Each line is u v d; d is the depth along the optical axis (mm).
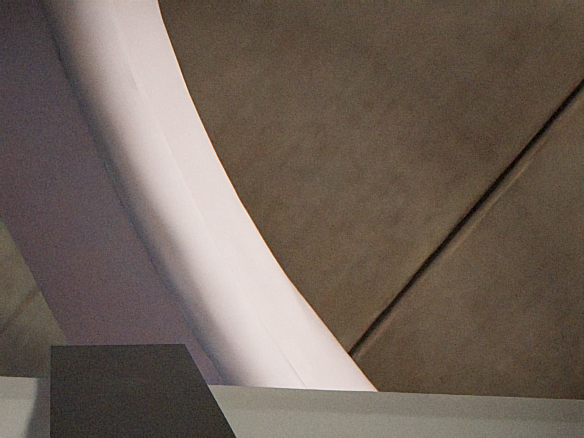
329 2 228
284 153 234
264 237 238
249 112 233
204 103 232
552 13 227
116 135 135
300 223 237
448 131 233
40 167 152
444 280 240
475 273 239
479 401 68
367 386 161
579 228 237
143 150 136
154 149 136
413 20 228
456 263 239
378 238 238
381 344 243
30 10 141
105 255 151
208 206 146
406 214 237
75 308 166
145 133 136
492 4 227
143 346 72
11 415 64
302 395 68
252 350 141
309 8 228
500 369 244
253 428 63
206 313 140
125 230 146
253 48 230
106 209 147
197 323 141
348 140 234
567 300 240
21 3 141
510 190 235
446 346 243
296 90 232
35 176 154
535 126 232
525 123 232
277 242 238
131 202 138
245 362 141
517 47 229
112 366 67
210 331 141
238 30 229
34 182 155
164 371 65
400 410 65
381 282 240
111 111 135
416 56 230
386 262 239
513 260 238
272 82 231
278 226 238
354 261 239
